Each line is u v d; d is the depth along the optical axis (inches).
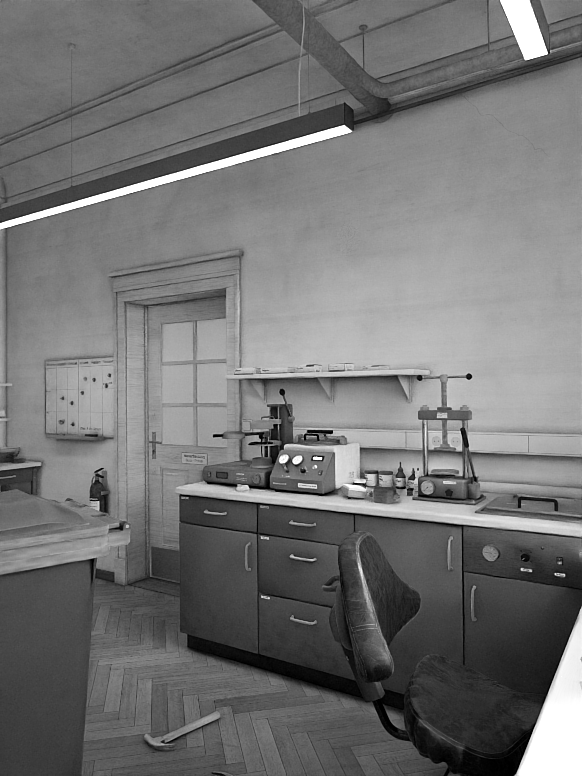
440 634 96.61
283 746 92.21
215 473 129.50
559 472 110.77
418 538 98.79
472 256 119.86
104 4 115.27
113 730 97.03
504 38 116.57
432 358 124.16
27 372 199.79
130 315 175.22
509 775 56.79
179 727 97.79
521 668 89.80
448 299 122.44
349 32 125.18
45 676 65.10
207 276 156.05
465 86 120.89
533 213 113.64
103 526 68.31
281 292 144.73
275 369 137.07
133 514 174.82
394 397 128.66
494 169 117.65
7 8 116.00
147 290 168.52
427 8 117.50
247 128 147.83
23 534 64.56
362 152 133.30
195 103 153.97
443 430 109.48
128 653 126.31
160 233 166.92
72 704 66.99
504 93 116.71
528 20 65.49
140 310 178.60
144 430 179.12
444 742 57.36
